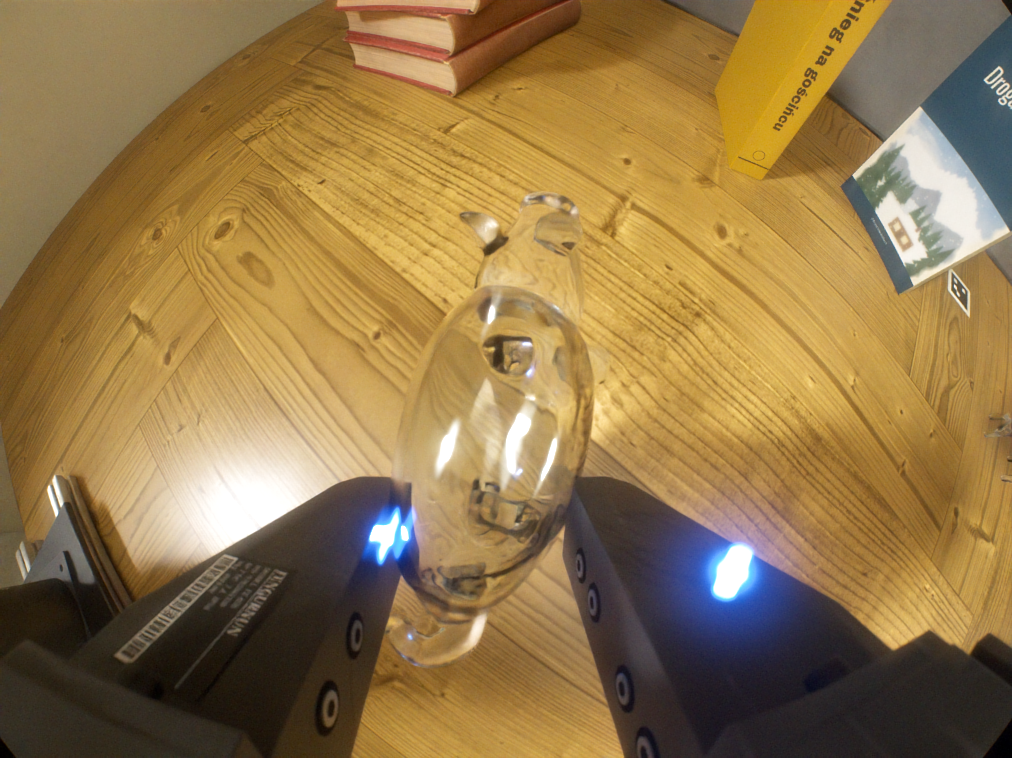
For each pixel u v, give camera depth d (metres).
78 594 0.122
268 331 0.197
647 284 0.198
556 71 0.257
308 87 0.266
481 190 0.218
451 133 0.235
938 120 0.117
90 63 0.199
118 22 0.194
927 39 0.145
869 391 0.177
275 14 0.338
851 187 0.213
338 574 0.051
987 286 0.200
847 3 0.085
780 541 0.157
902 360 0.181
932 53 0.150
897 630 0.129
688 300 0.195
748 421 0.176
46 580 0.114
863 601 0.139
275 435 0.180
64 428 0.182
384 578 0.070
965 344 0.183
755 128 0.183
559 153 0.227
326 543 0.059
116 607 0.128
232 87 0.284
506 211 0.213
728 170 0.224
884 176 0.177
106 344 0.200
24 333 0.211
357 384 0.187
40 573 0.122
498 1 0.199
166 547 0.161
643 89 0.251
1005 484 0.145
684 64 0.267
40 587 0.105
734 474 0.169
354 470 0.175
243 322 0.199
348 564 0.054
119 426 0.182
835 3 0.088
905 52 0.168
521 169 0.223
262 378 0.189
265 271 0.208
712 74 0.264
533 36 0.251
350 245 0.210
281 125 0.251
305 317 0.198
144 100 0.286
